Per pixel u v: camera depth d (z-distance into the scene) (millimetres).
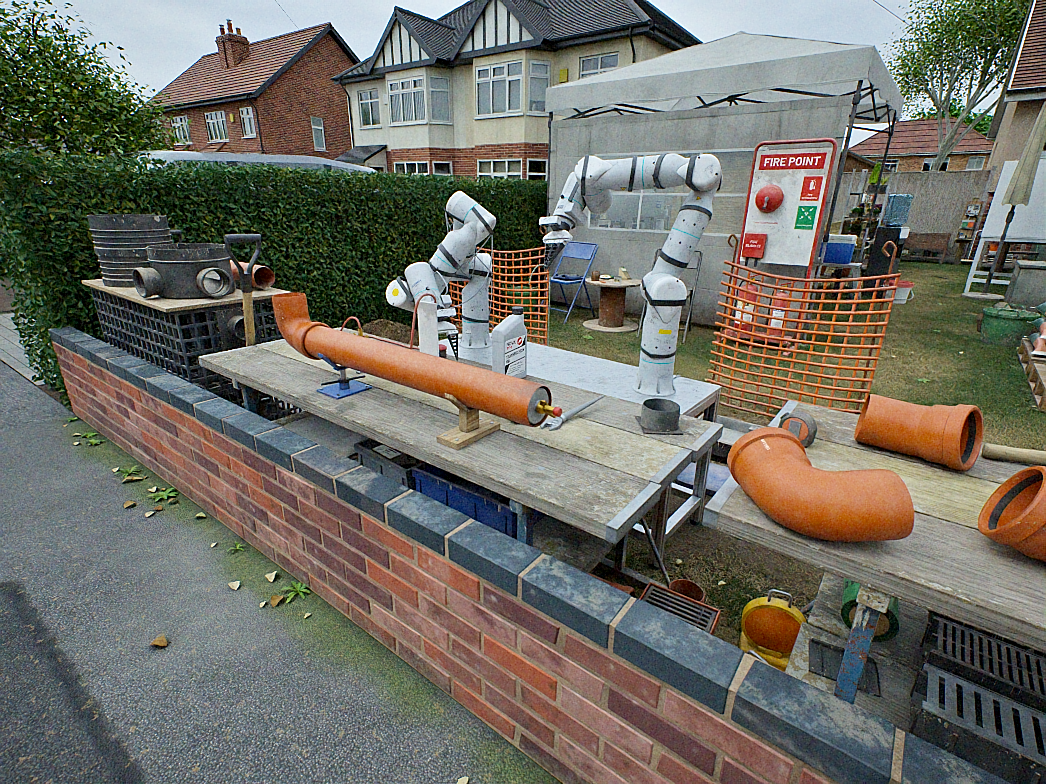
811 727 835
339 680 1506
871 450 1173
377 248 4724
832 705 871
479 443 1444
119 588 1844
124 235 2608
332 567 1686
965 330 5561
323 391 1779
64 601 1787
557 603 1094
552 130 5906
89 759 1304
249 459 1847
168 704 1437
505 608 1203
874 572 807
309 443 1729
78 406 3123
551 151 5983
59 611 1746
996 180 10552
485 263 2366
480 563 1216
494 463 1339
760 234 4713
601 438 1485
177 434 2231
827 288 7995
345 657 1579
